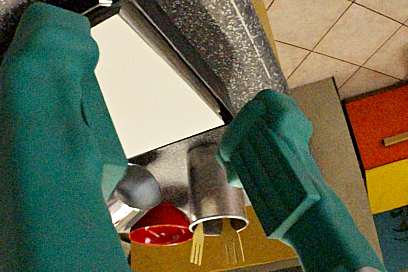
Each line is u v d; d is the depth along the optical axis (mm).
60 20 71
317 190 91
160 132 384
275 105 108
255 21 341
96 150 57
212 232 508
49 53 67
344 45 1635
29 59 66
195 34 338
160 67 305
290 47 1629
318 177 103
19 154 50
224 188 468
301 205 88
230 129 115
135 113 354
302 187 89
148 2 276
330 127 1702
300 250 90
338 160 1616
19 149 51
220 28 334
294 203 89
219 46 353
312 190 90
